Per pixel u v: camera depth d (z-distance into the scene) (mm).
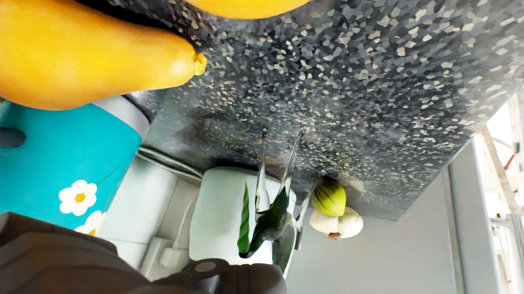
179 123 257
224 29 125
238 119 214
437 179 474
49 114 188
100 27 115
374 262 447
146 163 480
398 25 100
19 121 181
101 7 133
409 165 213
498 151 1025
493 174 995
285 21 112
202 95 192
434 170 209
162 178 522
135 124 242
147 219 489
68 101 127
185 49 128
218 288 83
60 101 125
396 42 107
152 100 223
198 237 309
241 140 257
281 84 155
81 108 201
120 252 435
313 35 115
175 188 561
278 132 218
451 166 479
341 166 253
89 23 114
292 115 186
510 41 95
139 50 119
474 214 426
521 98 708
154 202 504
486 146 1070
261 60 140
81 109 200
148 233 493
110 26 117
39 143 180
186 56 128
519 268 398
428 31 99
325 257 483
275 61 137
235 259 286
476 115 136
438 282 401
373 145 196
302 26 112
